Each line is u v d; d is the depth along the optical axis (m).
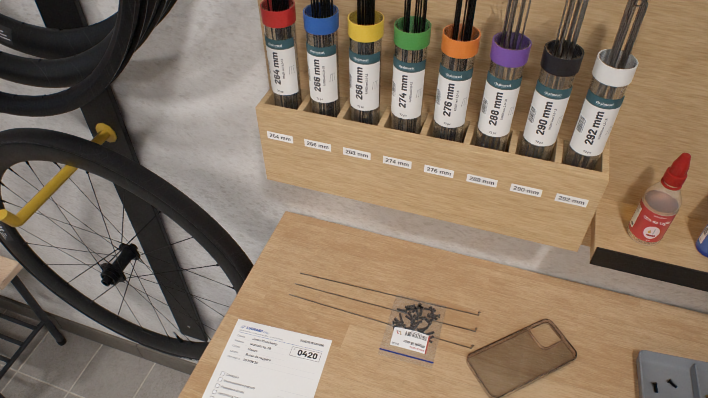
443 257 0.908
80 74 0.715
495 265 0.896
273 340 0.800
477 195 0.665
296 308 0.840
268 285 0.870
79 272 1.477
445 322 0.822
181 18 0.764
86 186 1.156
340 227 0.955
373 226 0.944
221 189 1.009
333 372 0.766
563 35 0.515
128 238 1.253
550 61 0.535
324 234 0.944
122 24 0.560
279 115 0.677
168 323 1.517
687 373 0.756
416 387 0.750
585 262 0.842
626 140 0.654
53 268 1.518
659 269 0.638
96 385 1.692
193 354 1.257
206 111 0.879
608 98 0.565
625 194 0.709
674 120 0.616
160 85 0.871
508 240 0.863
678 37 0.552
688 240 0.671
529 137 0.606
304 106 0.682
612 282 0.854
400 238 0.944
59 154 0.858
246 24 0.736
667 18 0.542
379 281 0.875
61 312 1.745
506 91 0.572
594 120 0.562
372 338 0.803
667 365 0.764
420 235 0.922
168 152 0.984
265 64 0.774
